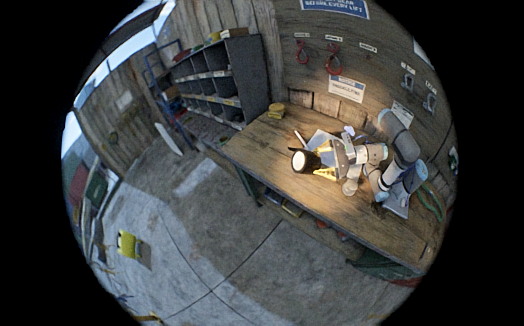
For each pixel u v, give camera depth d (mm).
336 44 343
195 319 520
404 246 202
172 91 1466
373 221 342
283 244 1117
